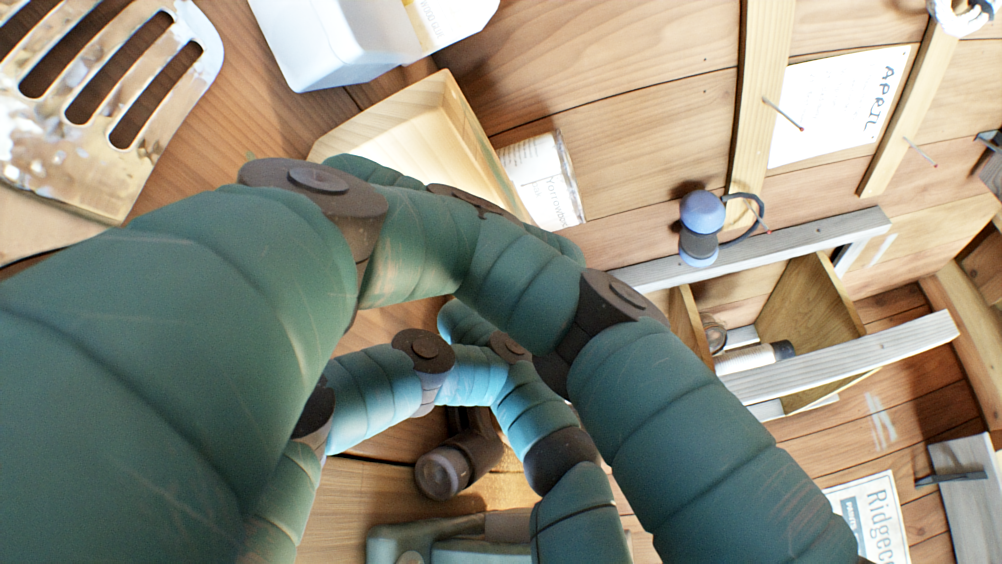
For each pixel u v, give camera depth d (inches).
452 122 5.02
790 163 19.70
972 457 18.50
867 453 30.46
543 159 12.38
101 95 2.34
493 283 2.05
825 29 11.60
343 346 6.20
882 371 33.96
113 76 2.46
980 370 25.50
